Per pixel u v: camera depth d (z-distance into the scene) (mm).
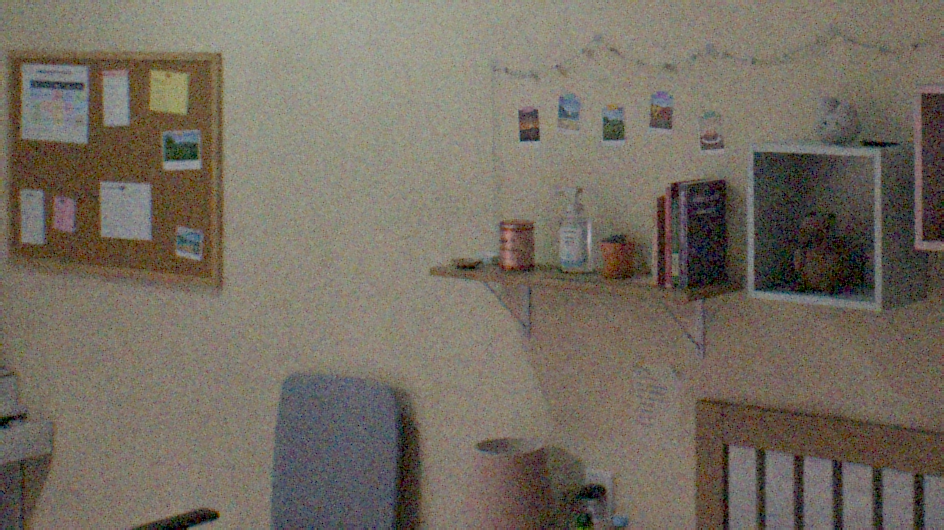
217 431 4692
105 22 4959
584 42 4016
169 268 4782
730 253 3793
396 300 4335
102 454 4956
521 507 3866
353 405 4322
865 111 3612
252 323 4619
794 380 3703
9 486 5146
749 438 3721
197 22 4745
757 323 3754
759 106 3754
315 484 4355
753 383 3759
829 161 3653
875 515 3574
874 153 3394
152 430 4838
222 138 4687
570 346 4034
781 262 3627
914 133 3347
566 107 4043
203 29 4731
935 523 3485
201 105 4714
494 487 3869
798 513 3696
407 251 4316
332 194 4459
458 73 4227
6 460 4946
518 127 4121
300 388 4417
